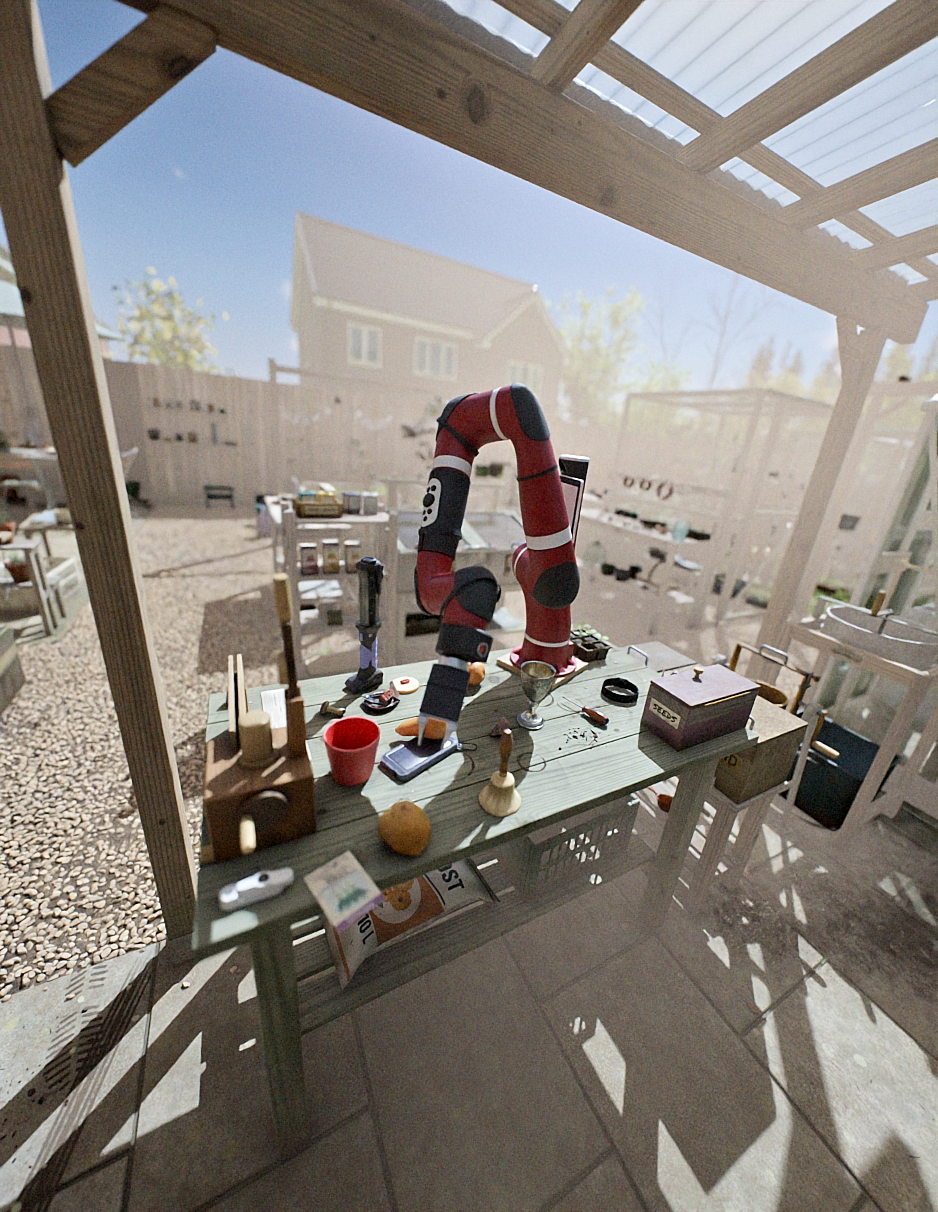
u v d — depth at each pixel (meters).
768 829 1.905
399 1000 1.206
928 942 1.507
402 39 0.797
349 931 1.059
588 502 5.235
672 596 3.945
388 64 0.800
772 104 0.992
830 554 8.218
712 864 1.437
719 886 1.626
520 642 3.415
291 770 0.727
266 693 1.131
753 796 1.371
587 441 9.734
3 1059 1.022
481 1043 1.138
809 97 0.931
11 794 1.683
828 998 1.317
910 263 1.702
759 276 1.391
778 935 1.476
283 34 0.727
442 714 0.793
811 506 1.992
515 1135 0.993
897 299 1.733
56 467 5.919
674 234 1.187
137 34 0.662
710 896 1.585
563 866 1.282
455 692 0.804
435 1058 1.102
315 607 3.507
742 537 3.883
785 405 3.529
